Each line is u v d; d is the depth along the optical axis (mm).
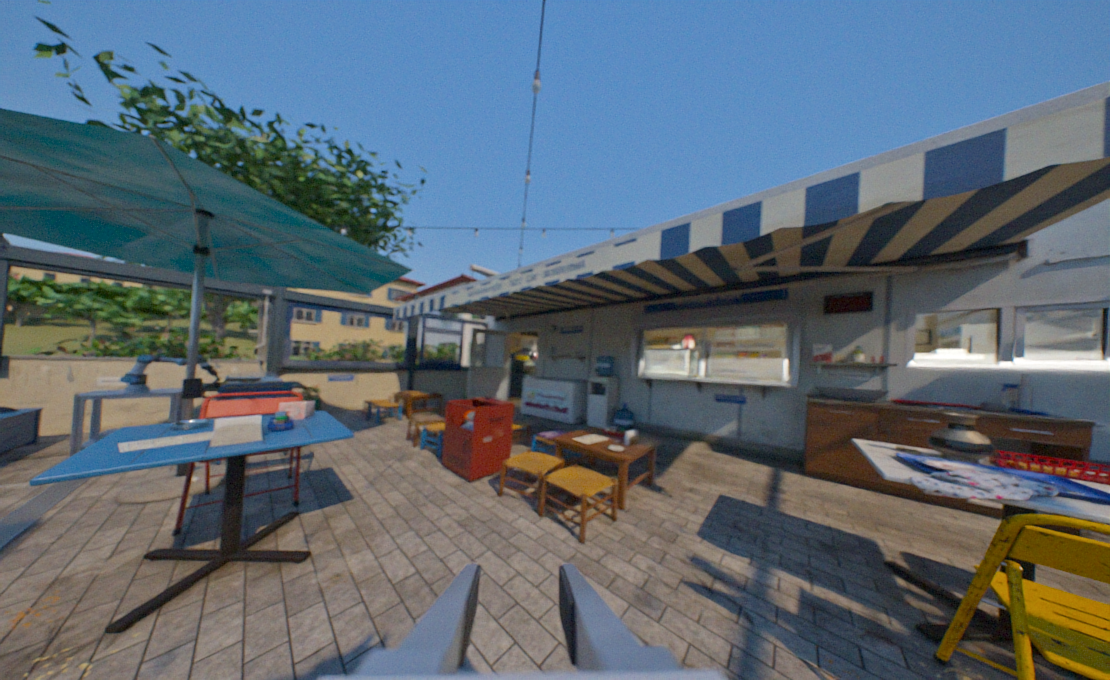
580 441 1973
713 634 912
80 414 2069
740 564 1246
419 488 1865
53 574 1056
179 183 1340
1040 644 571
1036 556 572
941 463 1032
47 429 2696
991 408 1884
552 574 1147
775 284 2901
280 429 1184
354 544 1286
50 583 1016
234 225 1960
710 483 2119
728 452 2932
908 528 1591
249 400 1729
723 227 1354
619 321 4118
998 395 2007
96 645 810
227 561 1153
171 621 890
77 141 987
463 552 1259
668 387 3586
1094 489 830
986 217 1544
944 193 921
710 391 3258
